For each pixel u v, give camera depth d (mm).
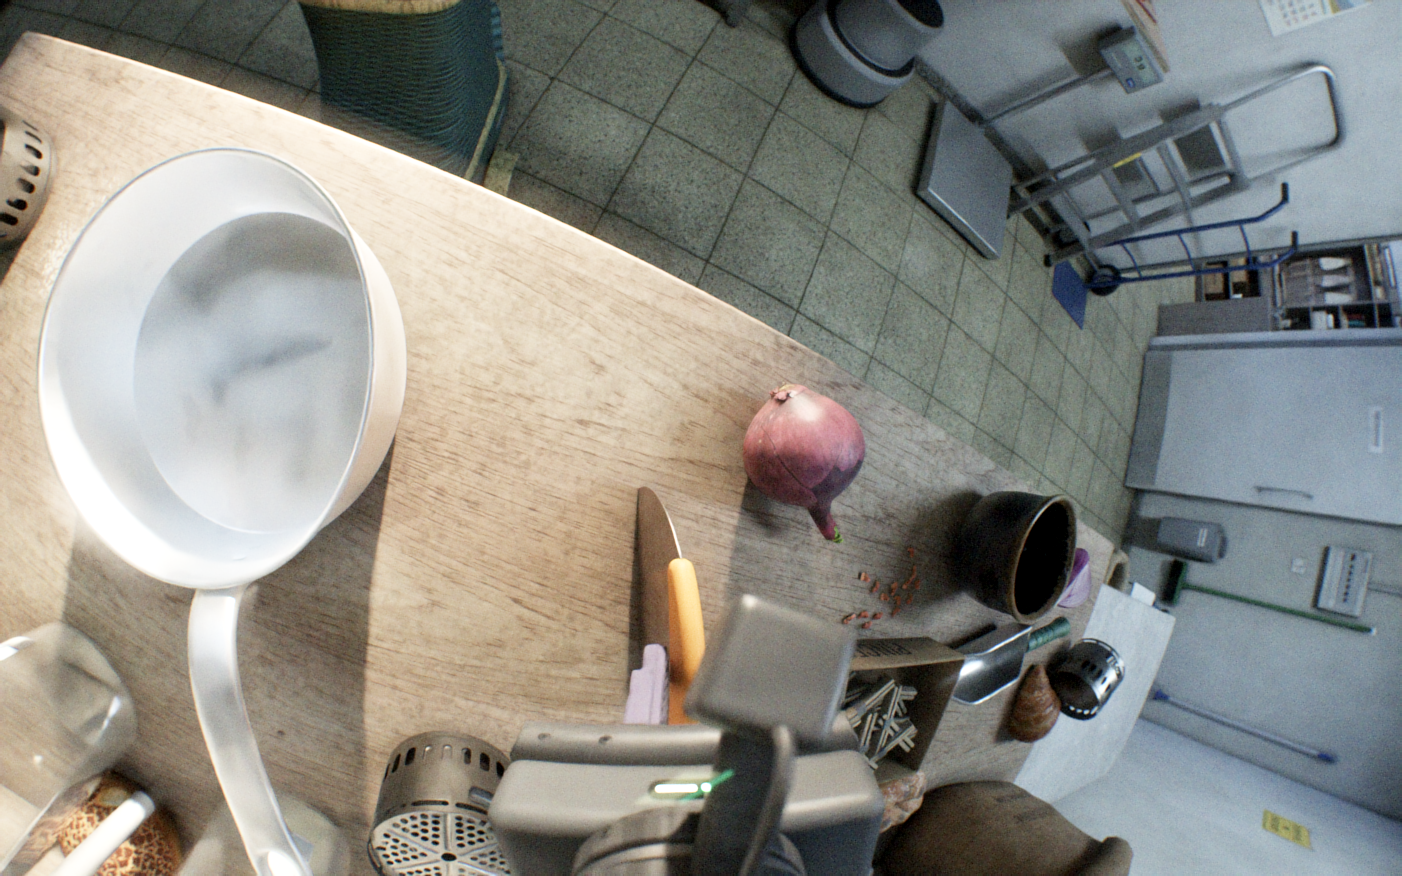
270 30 703
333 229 206
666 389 295
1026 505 340
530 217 257
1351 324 1761
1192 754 1269
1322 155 675
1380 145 480
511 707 264
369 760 225
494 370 256
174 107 151
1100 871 241
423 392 241
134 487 144
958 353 1615
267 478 201
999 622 452
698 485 306
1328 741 831
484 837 191
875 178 1440
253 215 185
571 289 269
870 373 1454
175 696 169
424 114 607
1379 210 627
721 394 309
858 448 263
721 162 1231
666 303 292
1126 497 2402
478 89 667
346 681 223
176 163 117
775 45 1277
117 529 120
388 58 485
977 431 1679
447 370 245
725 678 70
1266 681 1273
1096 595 566
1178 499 2168
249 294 190
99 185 134
